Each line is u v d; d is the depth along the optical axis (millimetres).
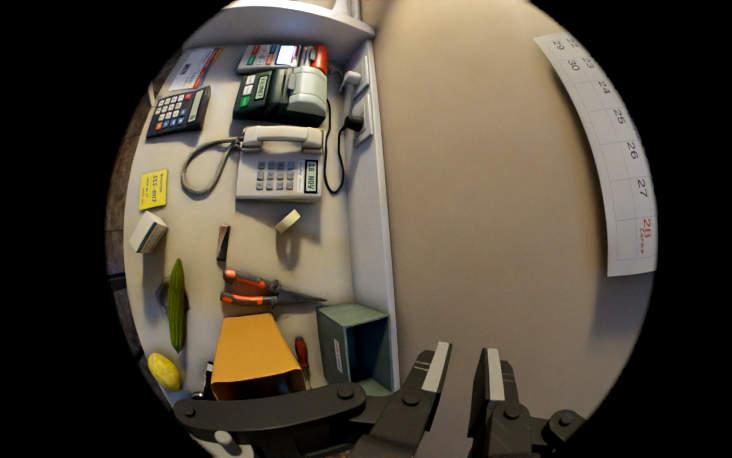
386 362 391
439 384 56
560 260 178
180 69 230
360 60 462
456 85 268
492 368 61
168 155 264
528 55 162
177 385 189
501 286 239
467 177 275
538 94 172
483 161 253
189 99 265
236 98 330
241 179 357
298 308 427
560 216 177
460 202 288
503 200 235
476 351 263
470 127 262
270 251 404
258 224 392
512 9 137
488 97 230
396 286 410
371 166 431
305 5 292
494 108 227
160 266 253
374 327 425
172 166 273
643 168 69
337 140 518
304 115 411
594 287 141
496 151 235
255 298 358
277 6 246
